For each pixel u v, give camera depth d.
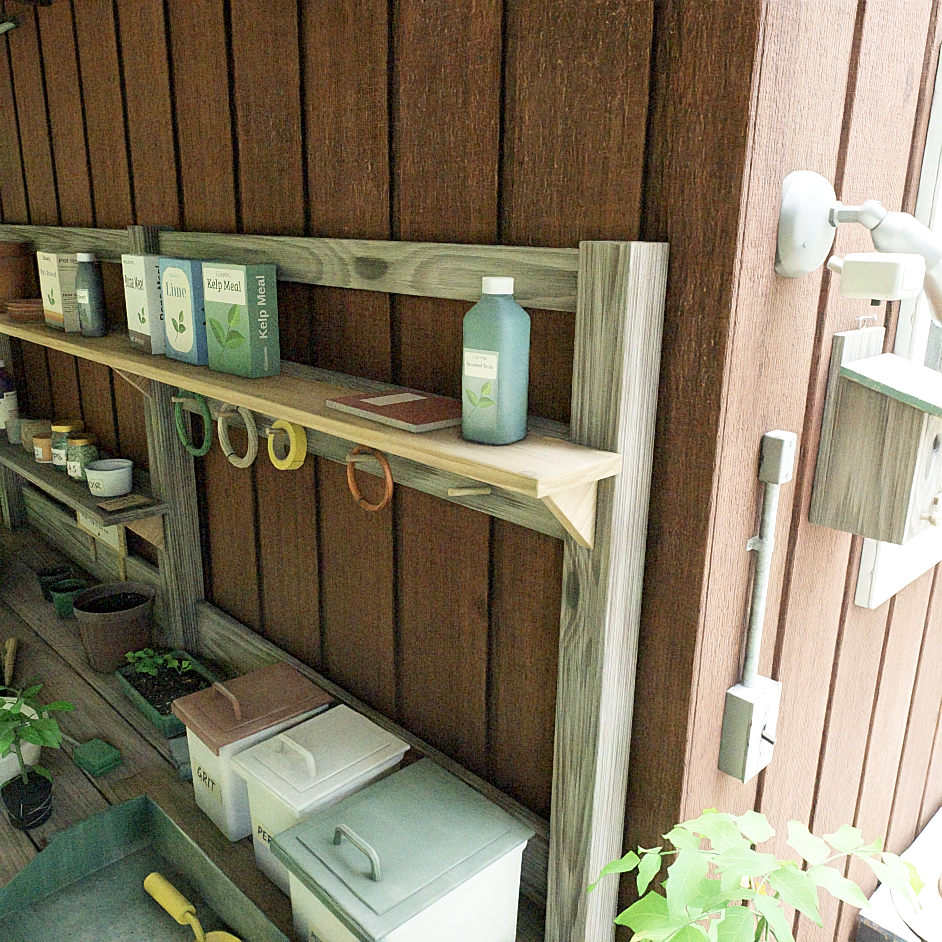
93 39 1.854
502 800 1.271
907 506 1.085
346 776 1.219
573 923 1.129
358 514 1.471
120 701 1.762
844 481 1.137
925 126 1.175
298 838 1.091
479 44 1.084
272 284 1.312
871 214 0.923
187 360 1.450
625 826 1.139
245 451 1.713
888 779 1.758
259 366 1.325
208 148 1.598
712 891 0.760
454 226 1.176
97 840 1.290
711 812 0.969
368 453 1.339
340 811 1.146
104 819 1.291
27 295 2.457
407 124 1.205
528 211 1.077
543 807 1.269
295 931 1.129
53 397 2.492
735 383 0.934
